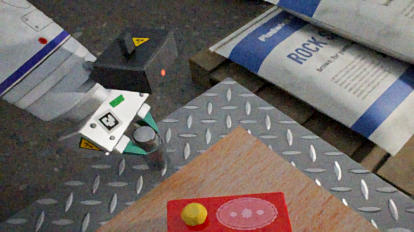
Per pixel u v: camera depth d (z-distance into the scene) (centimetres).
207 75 110.2
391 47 83.7
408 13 80.9
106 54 26.1
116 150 35.2
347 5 85.9
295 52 92.3
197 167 45.4
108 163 46.3
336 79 85.6
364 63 89.1
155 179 44.6
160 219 41.2
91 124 32.3
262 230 33.8
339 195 42.5
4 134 109.7
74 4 152.1
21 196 96.3
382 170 84.2
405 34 80.5
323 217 40.8
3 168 102.1
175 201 35.9
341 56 90.6
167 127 49.7
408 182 82.0
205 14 144.8
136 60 25.2
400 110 82.1
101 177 45.0
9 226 41.3
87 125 32.1
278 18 103.4
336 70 87.4
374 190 42.8
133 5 150.3
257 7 146.7
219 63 108.8
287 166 45.1
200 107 51.7
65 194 43.7
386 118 81.1
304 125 95.4
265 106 51.5
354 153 89.5
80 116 33.2
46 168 101.6
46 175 100.2
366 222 40.3
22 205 94.7
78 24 143.3
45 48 28.7
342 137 90.4
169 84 120.9
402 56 83.9
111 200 43.0
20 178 99.8
